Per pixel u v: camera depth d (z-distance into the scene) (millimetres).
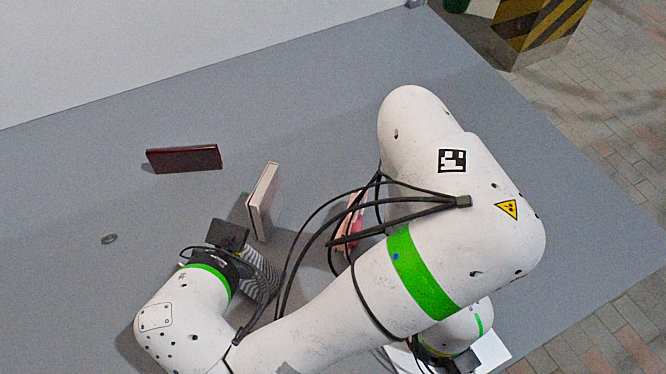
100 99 1426
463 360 934
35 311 1042
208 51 1487
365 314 514
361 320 518
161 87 1465
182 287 623
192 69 1512
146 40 1348
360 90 1486
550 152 1361
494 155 1348
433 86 1508
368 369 993
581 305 1092
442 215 492
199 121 1387
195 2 1330
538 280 1125
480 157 508
